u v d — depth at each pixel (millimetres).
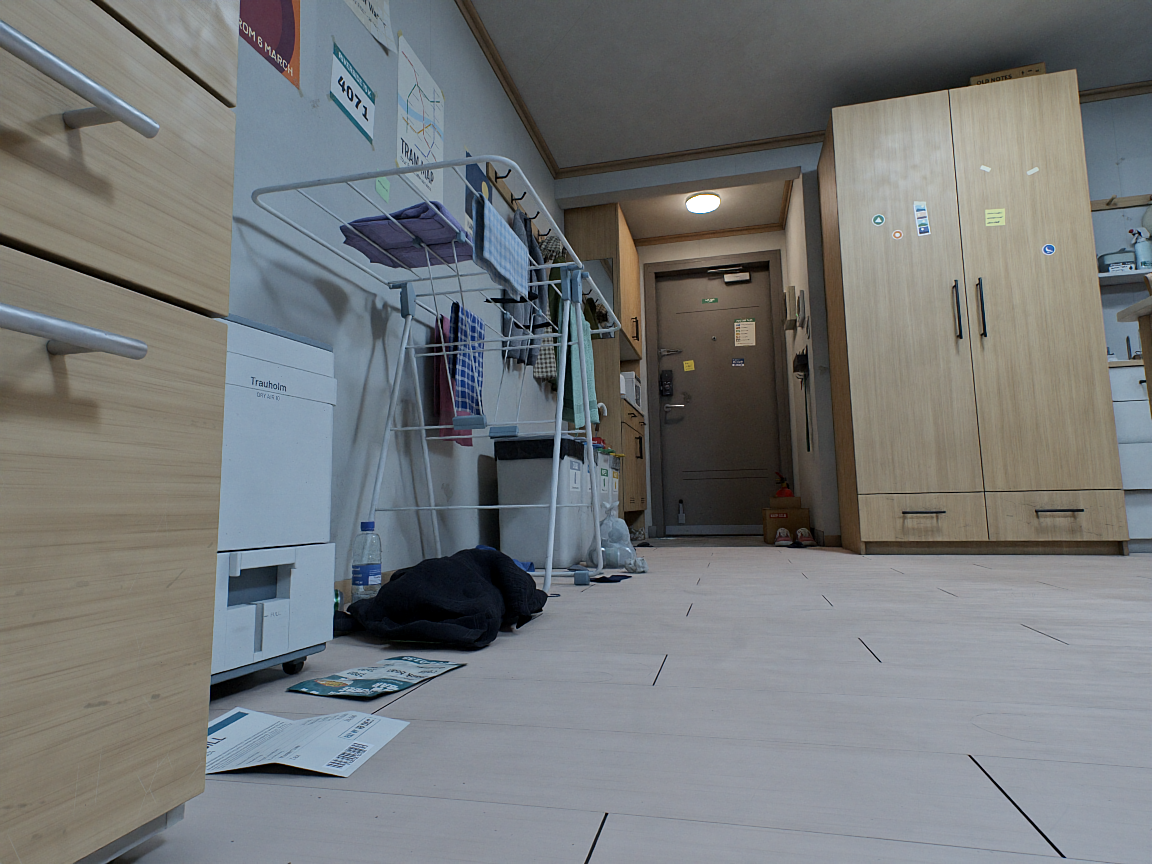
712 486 4937
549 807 529
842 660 996
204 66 510
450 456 2395
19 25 379
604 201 4118
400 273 2094
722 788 558
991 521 2793
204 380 494
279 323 1519
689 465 4994
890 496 2894
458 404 2087
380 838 486
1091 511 2715
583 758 628
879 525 2891
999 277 2892
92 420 407
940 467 2861
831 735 679
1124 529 2682
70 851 384
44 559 376
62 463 388
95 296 413
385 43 2048
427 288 2277
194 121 498
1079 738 665
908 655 1022
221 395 509
